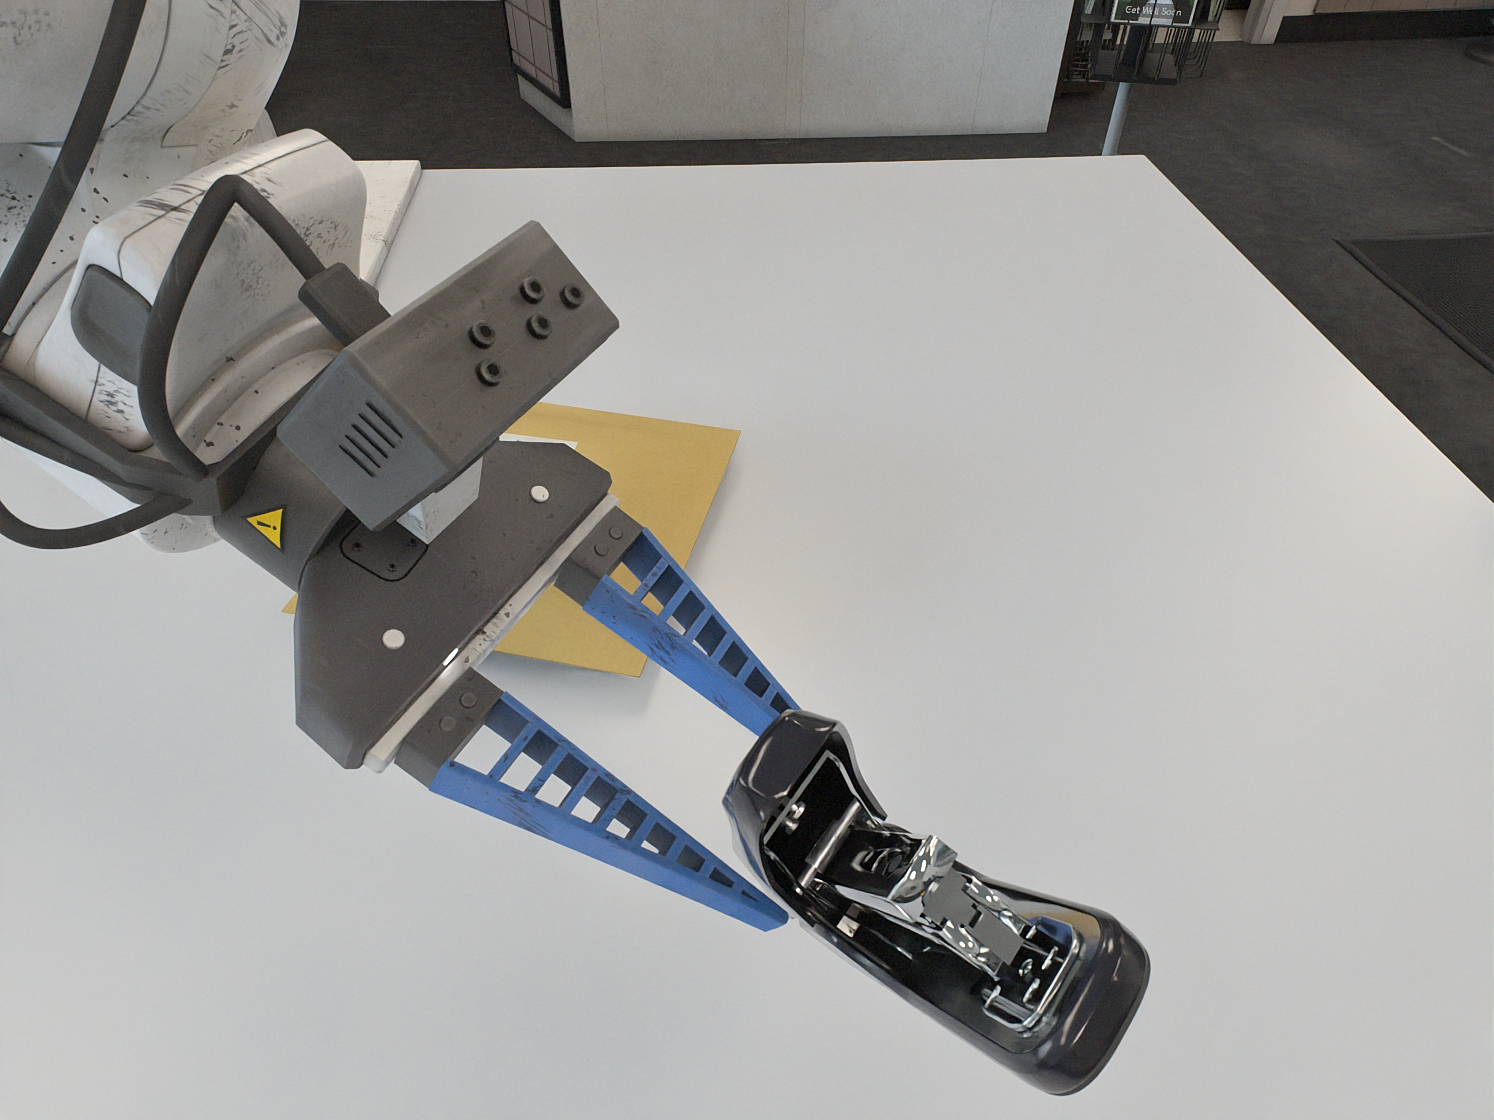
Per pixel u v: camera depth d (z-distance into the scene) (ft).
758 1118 1.078
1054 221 2.804
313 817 1.350
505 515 0.984
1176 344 2.304
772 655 1.575
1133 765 1.425
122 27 0.689
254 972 1.193
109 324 0.756
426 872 1.290
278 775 1.400
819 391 2.147
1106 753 1.440
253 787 1.385
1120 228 2.771
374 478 0.719
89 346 0.772
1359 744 1.458
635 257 2.618
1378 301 8.260
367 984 1.183
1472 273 8.582
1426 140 10.962
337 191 0.800
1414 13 13.572
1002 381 2.182
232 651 1.572
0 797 1.373
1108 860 1.312
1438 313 8.065
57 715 1.477
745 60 10.429
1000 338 2.321
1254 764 1.429
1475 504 1.874
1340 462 1.969
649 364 2.223
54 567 1.712
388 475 0.708
